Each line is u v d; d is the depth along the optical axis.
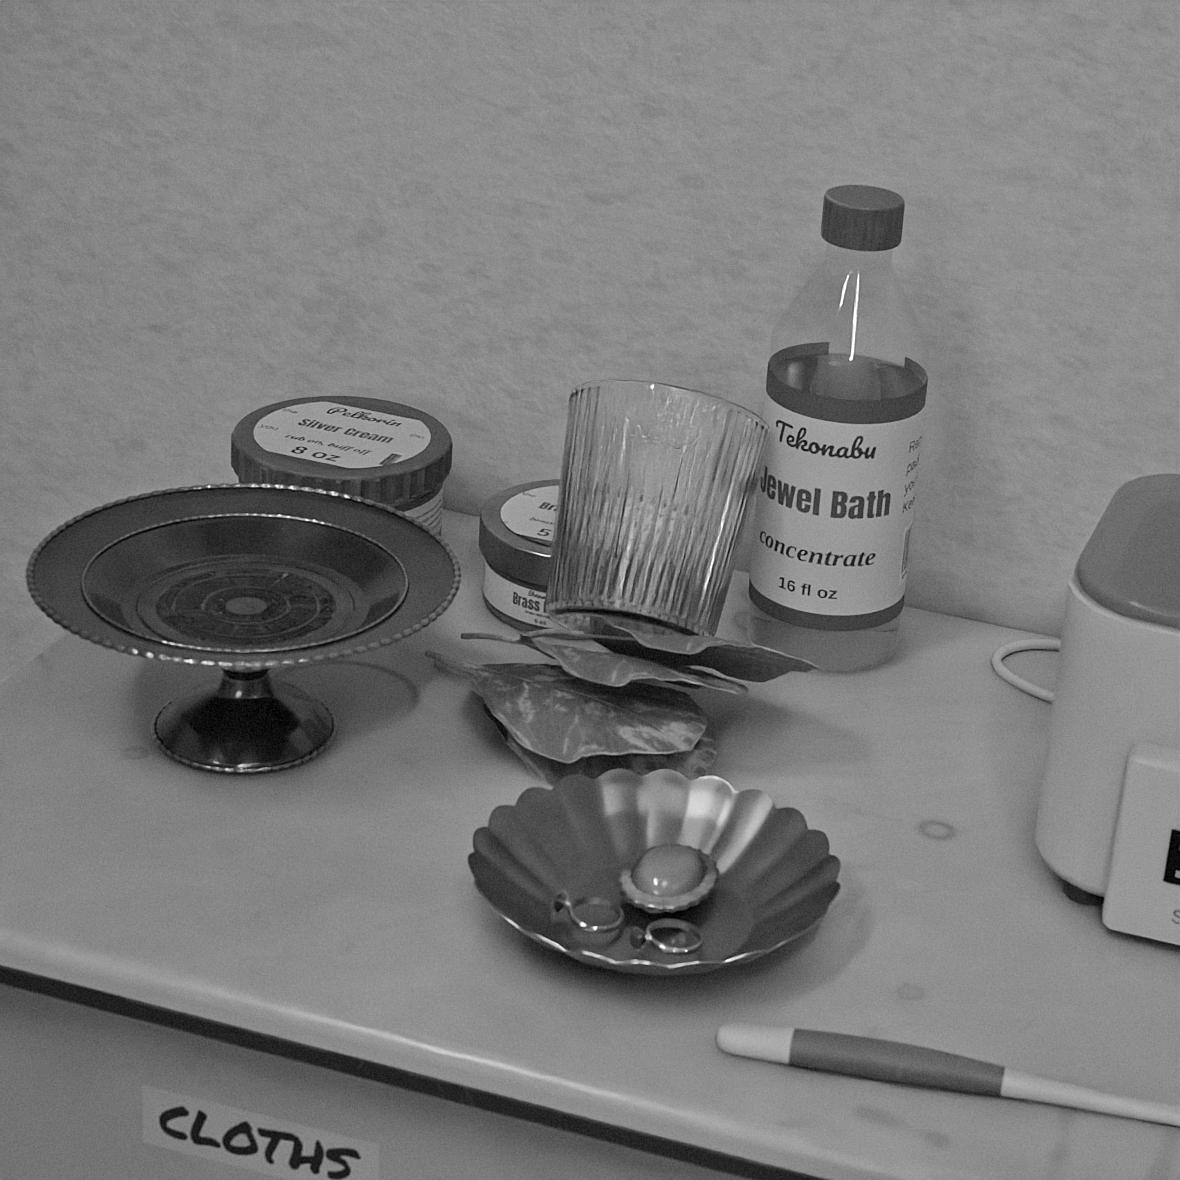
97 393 1.349
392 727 1.110
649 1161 0.932
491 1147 0.949
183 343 1.326
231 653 1.014
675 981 0.963
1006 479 1.231
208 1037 0.939
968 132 1.183
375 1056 0.922
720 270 1.236
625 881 1.000
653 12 1.204
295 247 1.292
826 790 1.096
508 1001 0.943
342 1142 0.966
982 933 1.010
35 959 0.949
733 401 1.256
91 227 1.319
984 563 1.248
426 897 0.998
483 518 1.206
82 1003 0.949
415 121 1.253
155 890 0.985
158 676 1.131
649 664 1.085
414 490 1.209
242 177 1.287
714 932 0.990
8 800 1.032
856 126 1.196
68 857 1.000
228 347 1.320
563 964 0.966
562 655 1.092
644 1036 0.931
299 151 1.275
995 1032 0.953
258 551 1.116
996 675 1.202
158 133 1.292
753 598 1.194
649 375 1.263
